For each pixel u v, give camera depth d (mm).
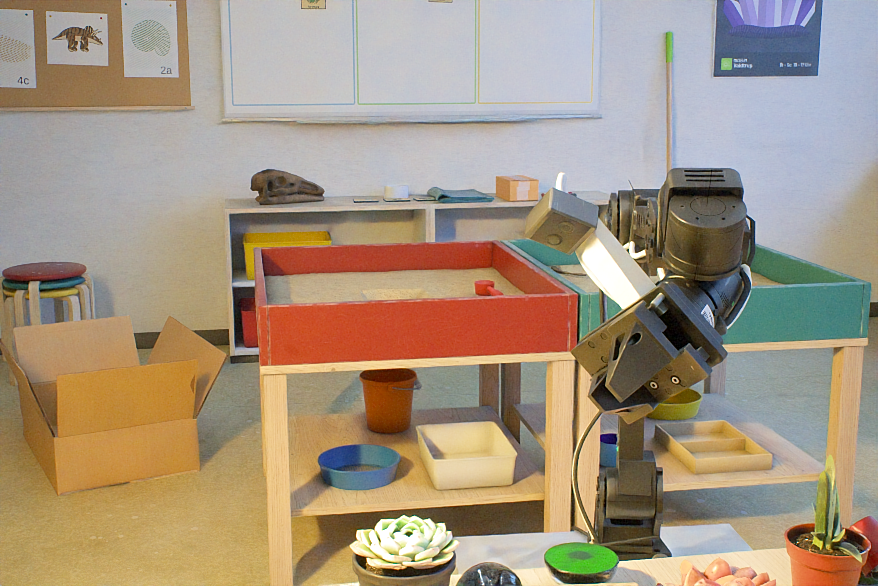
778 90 4943
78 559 2682
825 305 2588
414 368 4366
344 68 4580
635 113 4852
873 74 5005
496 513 2950
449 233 4792
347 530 2845
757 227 5053
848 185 5090
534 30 4683
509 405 3299
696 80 4870
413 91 4647
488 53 4669
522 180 4494
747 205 5024
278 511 2463
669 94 4811
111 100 4459
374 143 4683
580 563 1183
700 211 834
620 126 4852
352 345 2414
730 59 4869
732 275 875
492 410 3241
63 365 3635
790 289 2565
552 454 2549
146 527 2867
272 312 2370
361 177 4702
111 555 2704
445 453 2871
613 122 4843
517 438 3324
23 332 3629
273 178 4409
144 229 4591
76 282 4151
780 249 5094
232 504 3016
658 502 1472
